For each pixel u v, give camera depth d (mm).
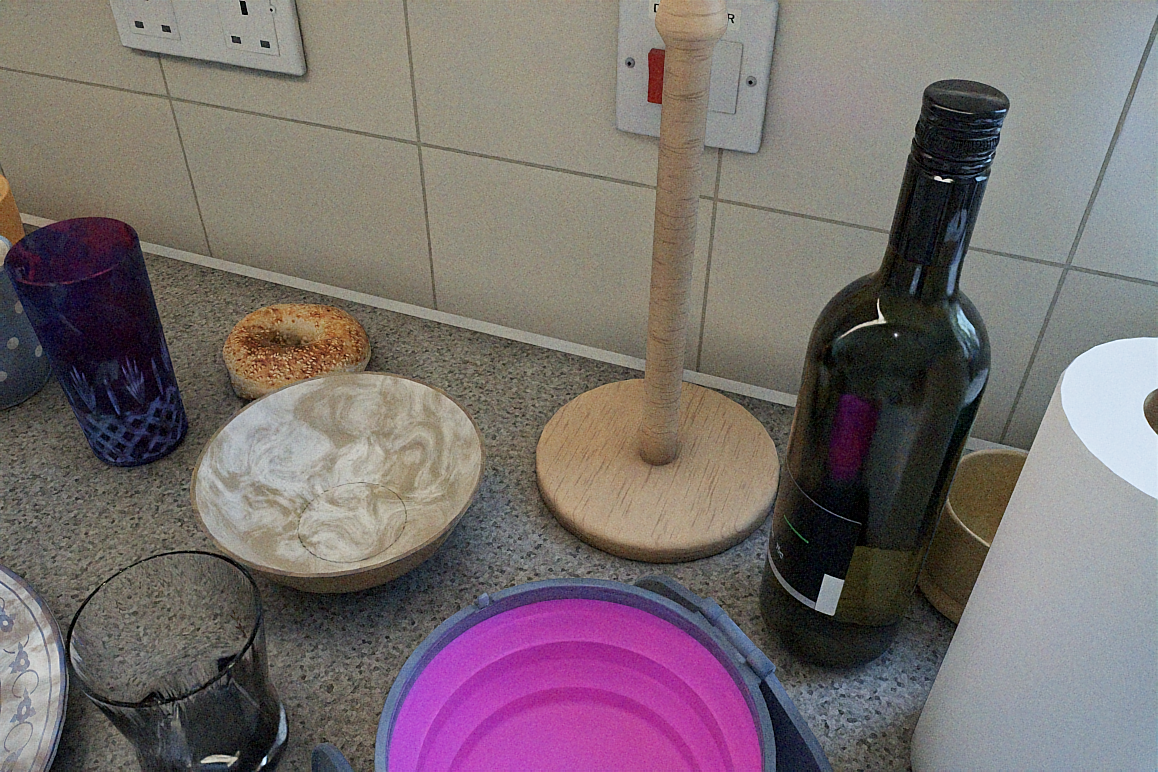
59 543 577
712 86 550
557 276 683
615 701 485
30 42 726
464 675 457
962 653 411
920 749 460
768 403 675
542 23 574
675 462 608
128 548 575
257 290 773
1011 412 620
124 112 735
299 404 604
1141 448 315
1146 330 555
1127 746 363
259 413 591
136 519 592
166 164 752
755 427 633
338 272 757
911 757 473
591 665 483
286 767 473
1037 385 601
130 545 577
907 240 374
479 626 458
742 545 579
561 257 672
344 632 532
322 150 690
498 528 588
